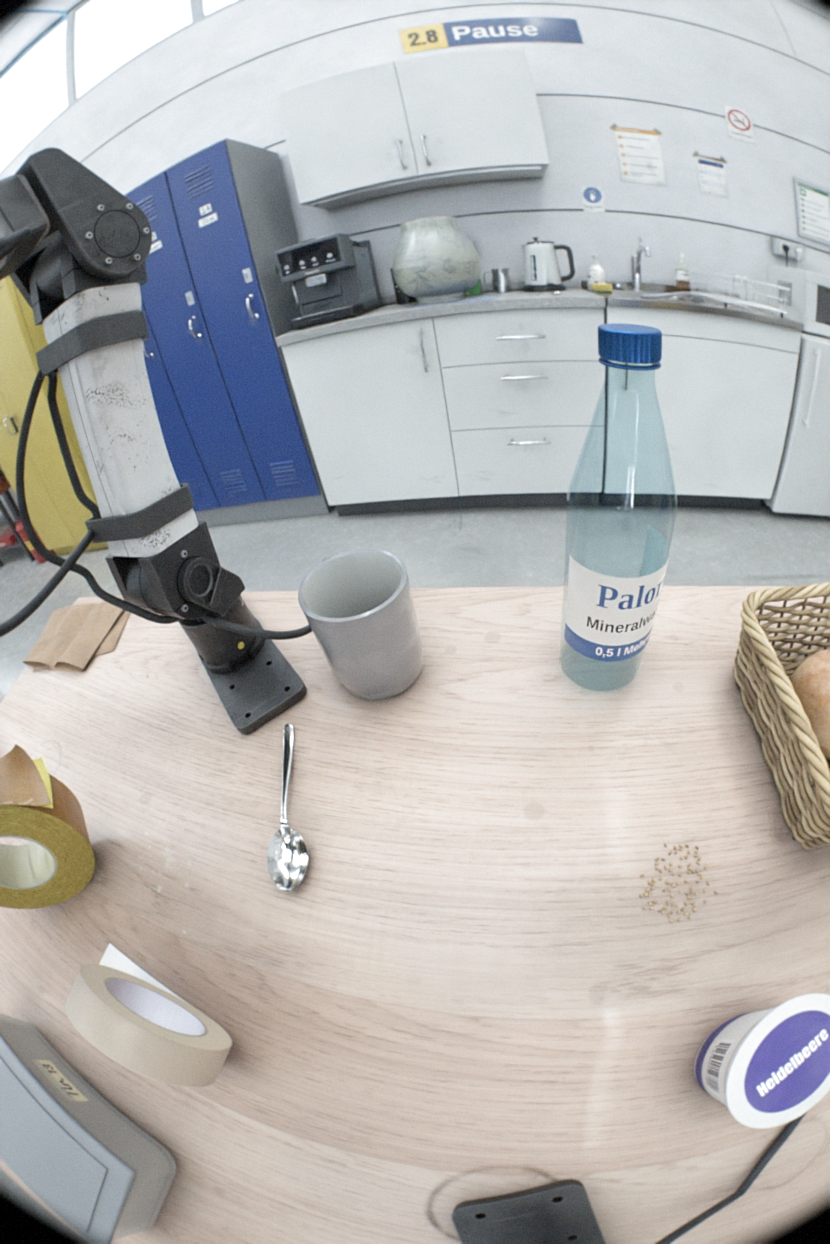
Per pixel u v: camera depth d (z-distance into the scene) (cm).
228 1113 12.2
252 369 164.4
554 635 37.3
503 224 148.1
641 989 16.5
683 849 22.2
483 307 129.1
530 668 35.2
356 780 30.2
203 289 139.1
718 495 160.5
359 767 31.0
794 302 107.4
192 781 31.5
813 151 67.2
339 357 151.1
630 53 65.5
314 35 74.6
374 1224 6.1
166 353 160.2
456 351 144.1
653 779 26.2
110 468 24.6
